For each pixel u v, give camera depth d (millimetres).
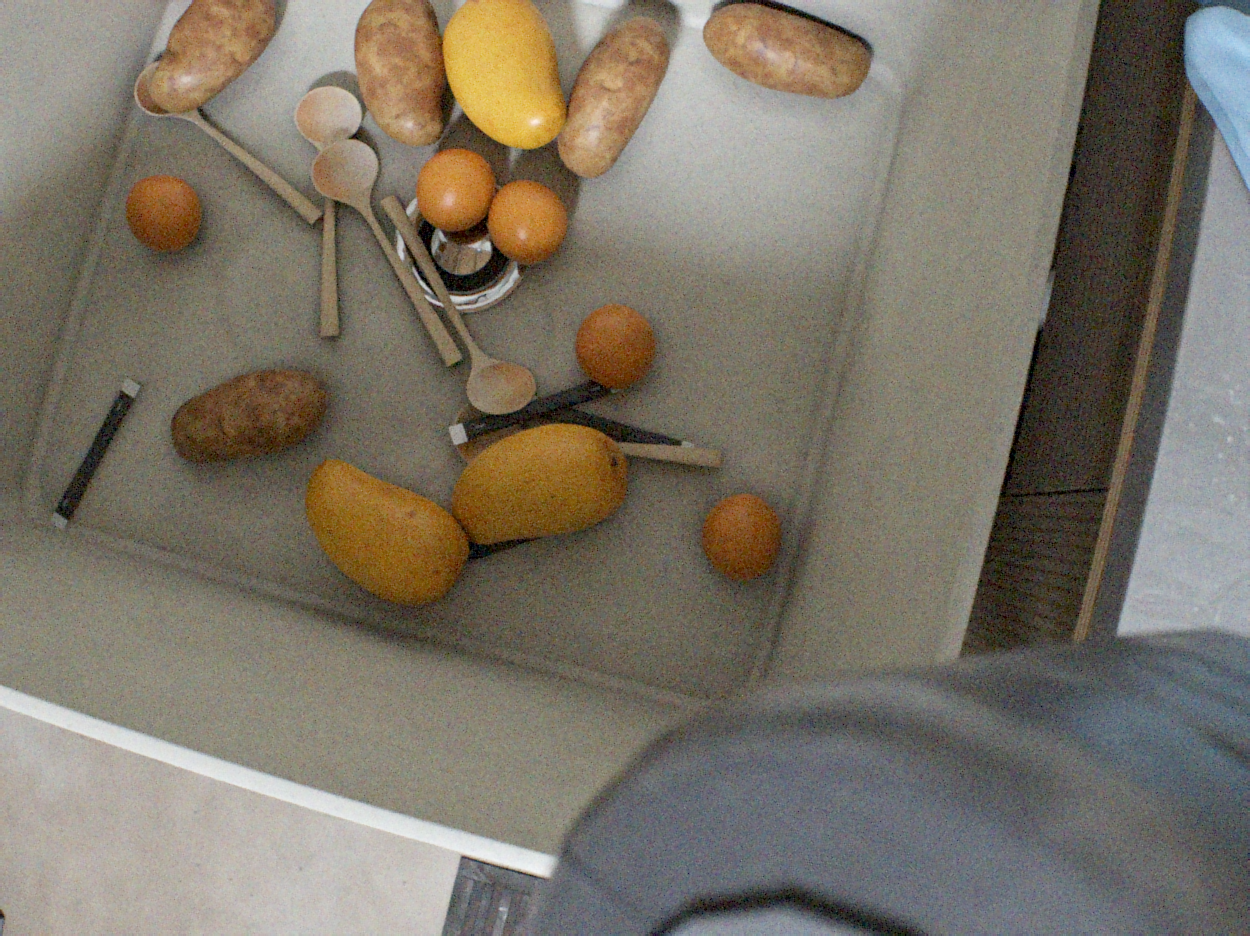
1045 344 554
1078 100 408
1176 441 363
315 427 691
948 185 556
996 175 476
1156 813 72
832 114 722
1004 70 499
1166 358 374
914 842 81
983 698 86
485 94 670
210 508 718
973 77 554
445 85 708
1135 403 395
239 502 718
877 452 571
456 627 714
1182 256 378
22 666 435
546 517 656
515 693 633
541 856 401
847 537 588
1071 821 73
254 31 693
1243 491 362
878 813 83
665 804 100
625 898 103
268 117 726
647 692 709
